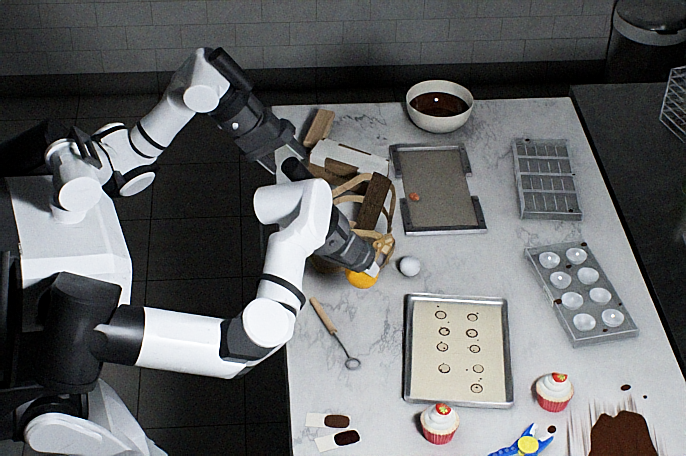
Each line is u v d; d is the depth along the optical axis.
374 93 4.510
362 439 2.077
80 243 1.810
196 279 3.692
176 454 3.164
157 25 4.287
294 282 1.864
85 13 4.231
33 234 1.805
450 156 2.716
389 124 2.812
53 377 1.690
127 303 1.882
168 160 4.159
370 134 2.779
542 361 2.230
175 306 3.598
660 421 2.123
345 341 2.259
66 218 1.836
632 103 2.902
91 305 1.666
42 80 4.400
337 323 2.296
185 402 3.305
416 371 2.198
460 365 2.212
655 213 2.576
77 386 1.699
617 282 2.403
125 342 1.702
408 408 2.134
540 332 2.289
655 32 4.137
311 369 2.202
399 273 2.410
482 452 2.060
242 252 3.794
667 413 2.137
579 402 2.153
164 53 4.367
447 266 2.429
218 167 4.135
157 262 3.749
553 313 2.330
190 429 3.231
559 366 2.221
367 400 2.146
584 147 2.757
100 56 4.353
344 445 2.064
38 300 1.770
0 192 1.871
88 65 4.374
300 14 4.306
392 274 2.407
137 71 4.408
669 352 2.255
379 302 2.344
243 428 3.237
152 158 2.291
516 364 2.222
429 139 2.769
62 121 4.327
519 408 2.139
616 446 2.075
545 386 2.115
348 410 2.127
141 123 2.245
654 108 2.887
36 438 2.033
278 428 3.240
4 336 1.794
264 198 1.959
